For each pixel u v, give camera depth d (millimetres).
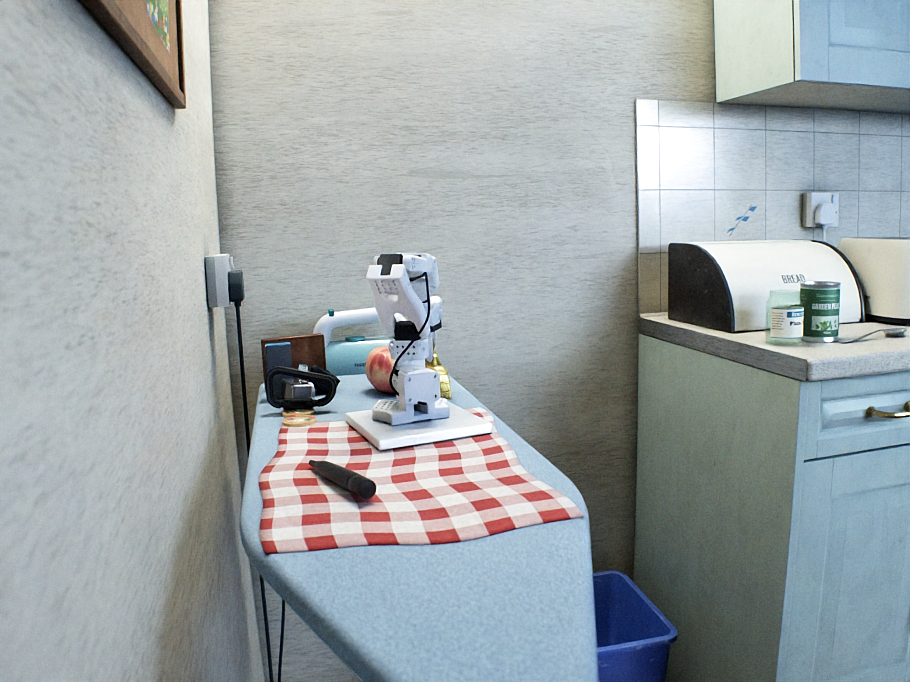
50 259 400
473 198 1596
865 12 1413
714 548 1446
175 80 870
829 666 1298
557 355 1695
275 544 638
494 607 522
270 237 1508
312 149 1502
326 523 685
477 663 452
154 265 733
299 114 1485
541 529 659
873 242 1498
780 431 1220
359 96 1507
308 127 1493
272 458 888
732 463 1371
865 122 1796
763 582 1283
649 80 1650
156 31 736
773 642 1256
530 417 1702
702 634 1502
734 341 1341
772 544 1254
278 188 1497
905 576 1312
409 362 1029
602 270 1690
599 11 1599
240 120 1459
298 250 1526
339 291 1558
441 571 583
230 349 1522
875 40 1433
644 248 1697
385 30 1499
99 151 523
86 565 420
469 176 1587
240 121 1459
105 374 509
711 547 1458
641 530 1774
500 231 1621
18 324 344
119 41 579
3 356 322
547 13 1572
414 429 953
